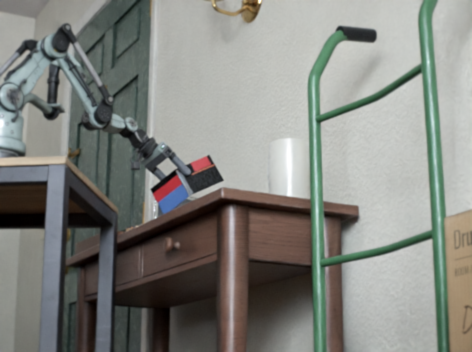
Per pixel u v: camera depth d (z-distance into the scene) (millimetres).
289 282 2218
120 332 3174
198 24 2920
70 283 3730
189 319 2684
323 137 2172
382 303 1880
